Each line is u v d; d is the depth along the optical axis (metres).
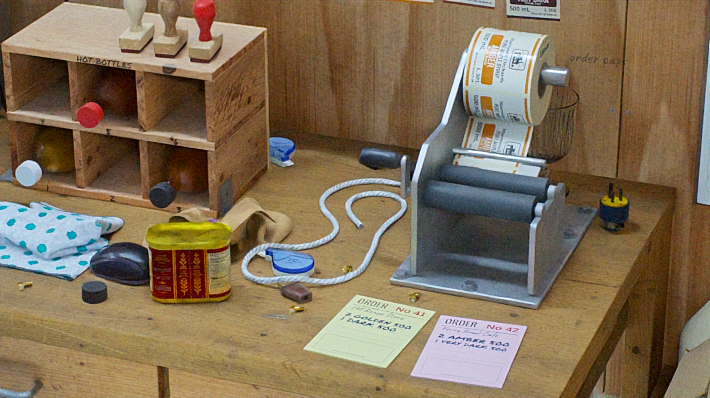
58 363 2.393
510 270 2.446
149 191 2.621
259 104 2.675
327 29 2.789
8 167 2.755
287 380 2.263
